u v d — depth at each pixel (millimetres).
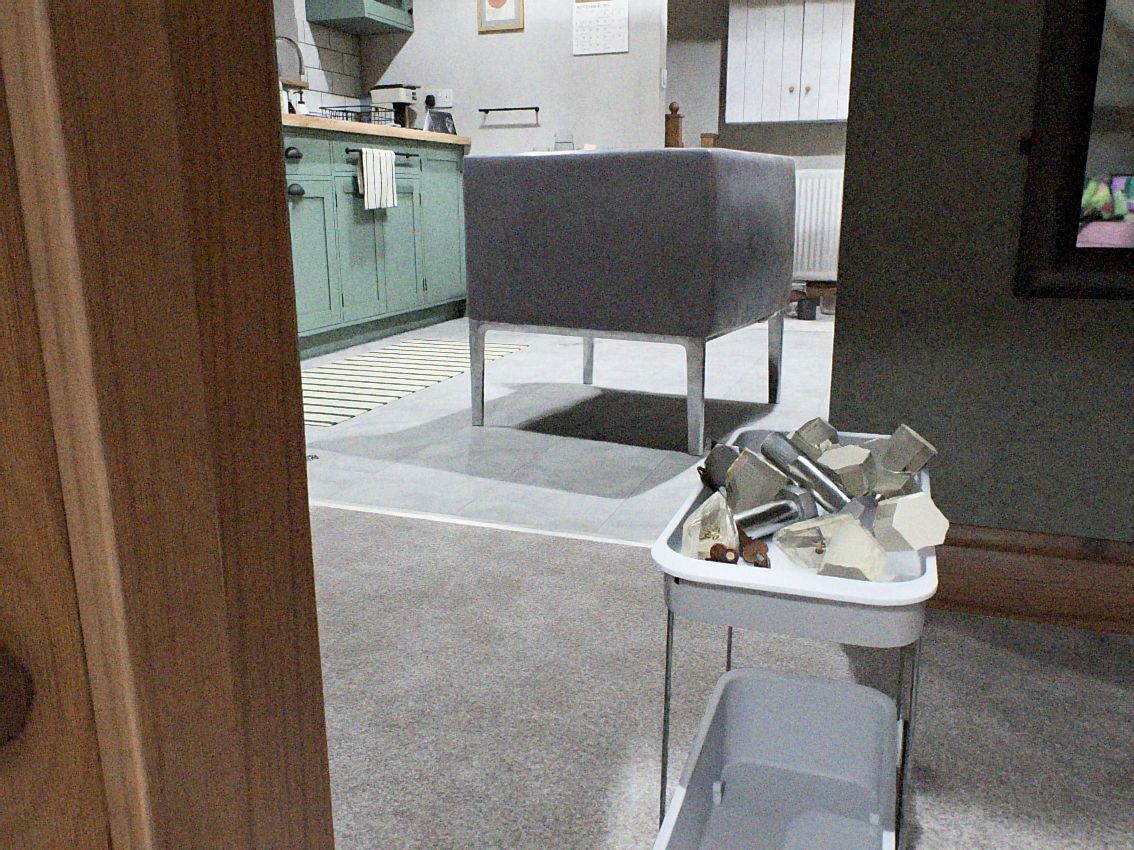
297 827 262
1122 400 1271
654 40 4206
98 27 164
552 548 1656
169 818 196
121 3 169
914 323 1342
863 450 804
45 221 163
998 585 1366
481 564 1586
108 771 191
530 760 1034
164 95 180
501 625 1360
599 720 1112
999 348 1310
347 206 3734
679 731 1089
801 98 4835
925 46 1257
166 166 182
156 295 182
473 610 1410
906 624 638
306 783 264
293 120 3299
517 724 1105
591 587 1490
